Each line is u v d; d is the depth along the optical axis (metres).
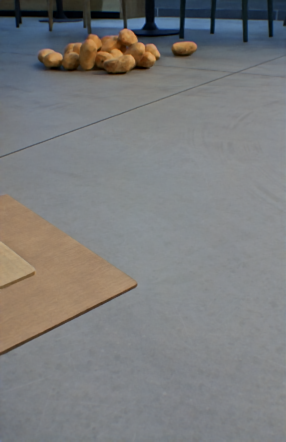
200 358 0.366
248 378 0.346
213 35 2.775
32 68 1.713
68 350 0.377
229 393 0.334
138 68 1.672
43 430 0.308
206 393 0.334
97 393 0.336
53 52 1.659
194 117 1.037
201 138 0.894
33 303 0.427
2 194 0.665
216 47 2.223
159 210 0.610
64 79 1.493
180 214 0.598
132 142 0.877
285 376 0.347
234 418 0.314
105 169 0.749
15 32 3.189
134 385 0.342
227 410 0.320
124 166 0.761
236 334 0.391
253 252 0.511
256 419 0.313
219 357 0.367
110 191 0.669
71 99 1.223
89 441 0.300
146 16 2.862
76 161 0.786
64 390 0.339
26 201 0.642
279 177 0.708
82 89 1.341
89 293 0.440
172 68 1.662
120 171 0.740
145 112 1.084
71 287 0.450
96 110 1.109
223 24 3.584
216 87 1.341
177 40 2.533
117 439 0.301
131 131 0.944
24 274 0.464
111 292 0.441
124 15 3.172
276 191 0.660
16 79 1.509
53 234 0.547
